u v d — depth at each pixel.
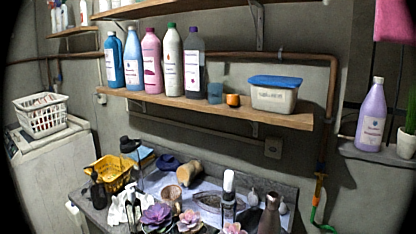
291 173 0.830
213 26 0.861
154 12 0.845
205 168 1.038
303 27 0.688
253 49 0.797
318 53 0.656
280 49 0.739
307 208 0.826
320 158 0.724
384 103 0.619
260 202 0.851
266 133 0.848
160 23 1.001
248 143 0.901
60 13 1.327
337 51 0.649
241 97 0.788
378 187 0.662
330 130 0.716
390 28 0.294
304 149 0.781
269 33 0.752
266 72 0.791
